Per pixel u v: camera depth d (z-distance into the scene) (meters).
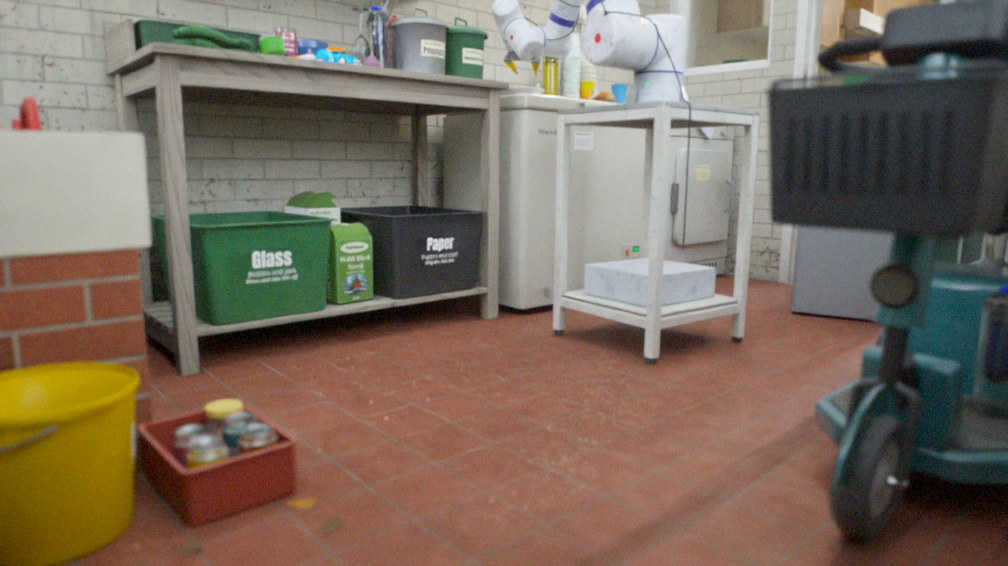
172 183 1.724
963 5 0.948
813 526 1.070
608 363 1.976
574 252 2.725
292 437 1.165
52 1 1.930
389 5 2.605
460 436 1.429
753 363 1.985
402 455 1.331
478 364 1.955
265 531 1.043
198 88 2.173
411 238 2.244
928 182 0.785
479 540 1.027
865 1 5.155
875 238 2.469
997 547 1.001
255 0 2.327
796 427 1.489
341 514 1.100
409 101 2.178
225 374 1.832
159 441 1.231
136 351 1.203
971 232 0.773
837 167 0.857
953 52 0.979
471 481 1.223
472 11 2.960
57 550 0.931
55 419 0.885
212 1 2.232
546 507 1.131
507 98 2.504
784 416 1.556
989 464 1.036
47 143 1.065
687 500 1.157
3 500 0.889
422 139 2.769
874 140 0.822
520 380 1.811
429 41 2.211
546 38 2.415
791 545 1.015
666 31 2.017
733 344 2.201
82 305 1.135
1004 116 0.774
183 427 1.154
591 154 2.715
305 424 1.484
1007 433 1.123
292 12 2.421
